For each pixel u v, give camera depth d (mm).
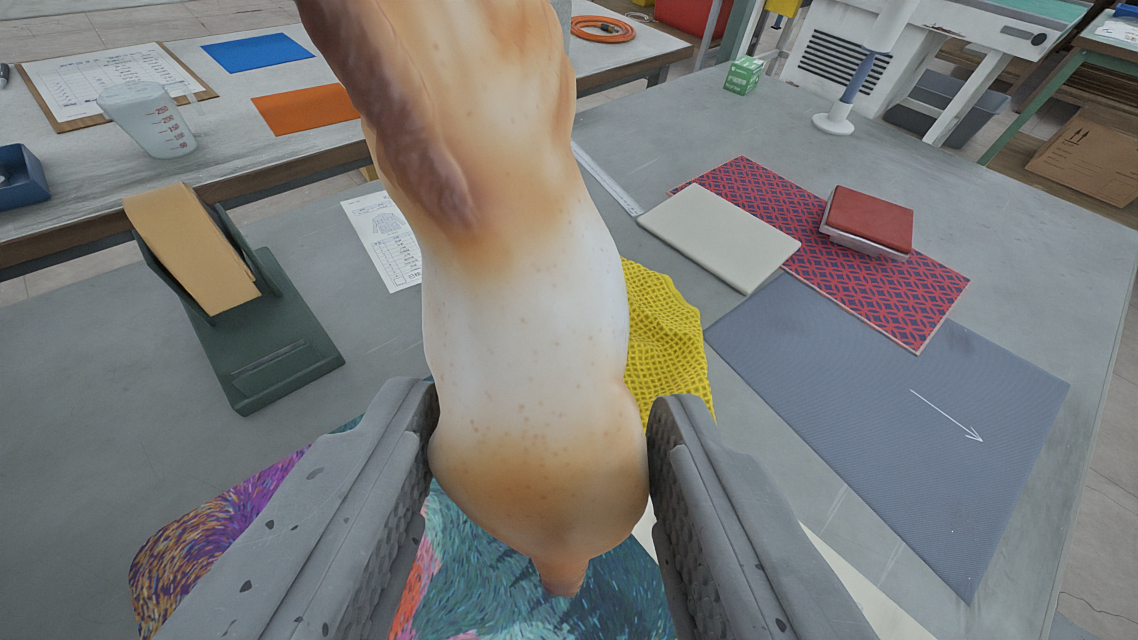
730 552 61
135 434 369
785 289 557
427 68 56
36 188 529
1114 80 2746
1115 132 1755
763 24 2907
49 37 2479
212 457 363
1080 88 2870
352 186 1834
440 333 85
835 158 798
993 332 540
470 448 80
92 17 2708
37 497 332
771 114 897
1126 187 1807
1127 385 1497
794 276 572
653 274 543
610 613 315
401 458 72
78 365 405
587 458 79
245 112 720
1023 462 426
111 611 293
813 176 749
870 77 2163
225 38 901
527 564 331
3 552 308
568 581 103
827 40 2218
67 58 779
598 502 85
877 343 510
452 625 303
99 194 559
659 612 318
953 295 573
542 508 82
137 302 456
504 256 73
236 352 404
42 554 310
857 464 409
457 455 81
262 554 52
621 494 87
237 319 427
